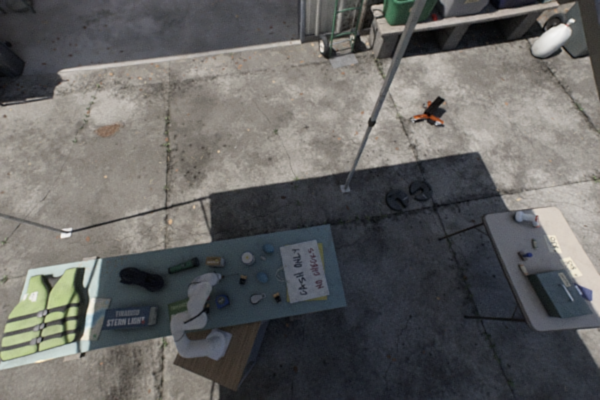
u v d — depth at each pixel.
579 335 2.243
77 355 1.572
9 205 2.764
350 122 3.133
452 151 2.961
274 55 3.589
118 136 3.095
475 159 2.917
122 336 1.574
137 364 2.189
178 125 3.147
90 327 1.591
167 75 3.468
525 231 1.866
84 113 3.232
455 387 2.101
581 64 3.432
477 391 2.092
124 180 2.866
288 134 3.076
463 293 2.373
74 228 2.658
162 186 2.832
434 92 3.302
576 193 2.740
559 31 3.238
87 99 3.319
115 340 1.566
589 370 2.151
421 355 2.187
